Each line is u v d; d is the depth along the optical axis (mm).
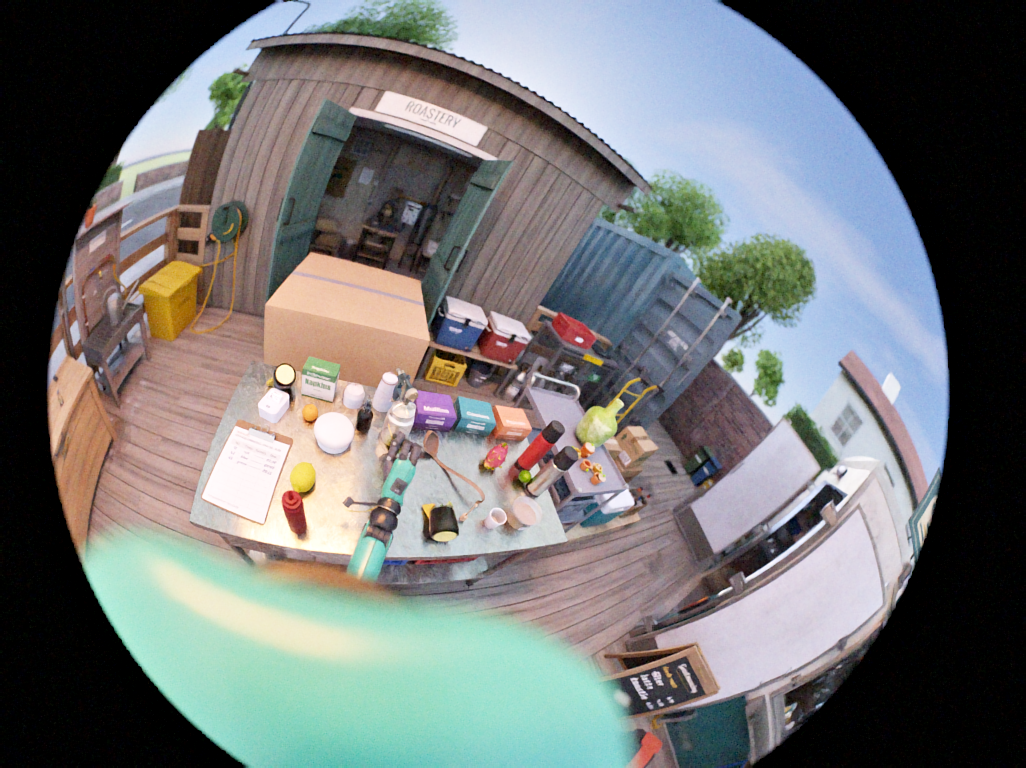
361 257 4289
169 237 967
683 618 1232
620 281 3604
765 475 2078
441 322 2411
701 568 2467
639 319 3255
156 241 802
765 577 878
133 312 659
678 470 4153
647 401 2869
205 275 1516
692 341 2547
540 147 1757
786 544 1839
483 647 54
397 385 908
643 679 825
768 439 2154
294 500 487
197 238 1253
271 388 823
